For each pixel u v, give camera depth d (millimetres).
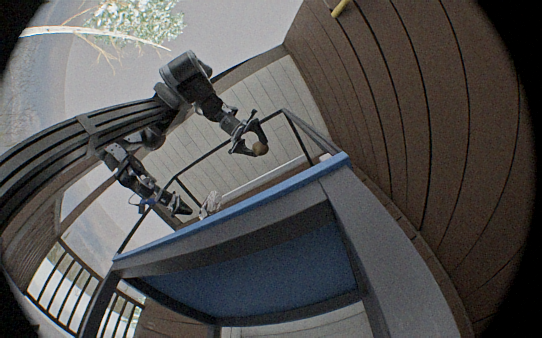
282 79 1499
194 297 489
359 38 421
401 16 187
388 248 103
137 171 456
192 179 2037
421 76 273
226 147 1842
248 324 557
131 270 326
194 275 388
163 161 1912
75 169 440
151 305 1145
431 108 295
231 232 242
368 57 454
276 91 1558
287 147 1845
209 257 256
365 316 456
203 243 254
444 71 178
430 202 456
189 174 2002
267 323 534
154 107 396
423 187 487
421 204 533
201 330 769
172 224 2732
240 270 361
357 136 1030
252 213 255
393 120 538
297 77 1485
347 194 180
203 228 289
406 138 500
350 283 442
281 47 1338
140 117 323
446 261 347
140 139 485
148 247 335
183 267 281
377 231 122
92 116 200
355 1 291
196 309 587
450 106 215
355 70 601
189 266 276
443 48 138
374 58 426
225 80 1498
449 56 135
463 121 187
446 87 199
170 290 476
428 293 52
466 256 217
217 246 239
